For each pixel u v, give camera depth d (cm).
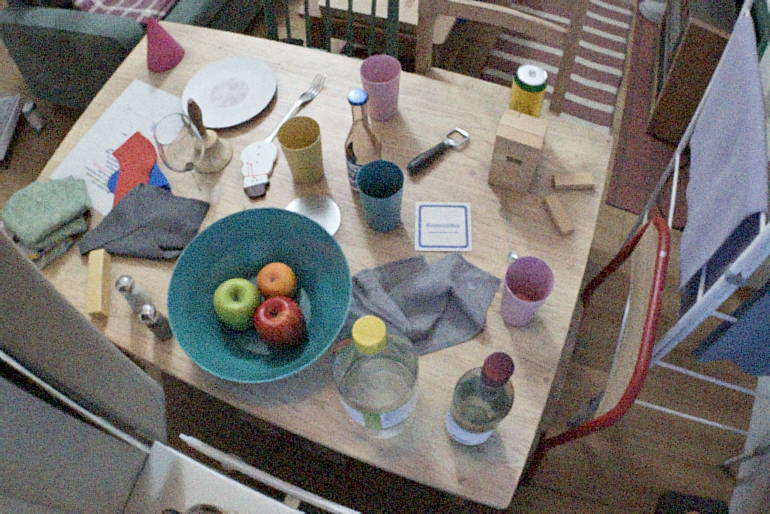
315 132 101.7
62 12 164.3
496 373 58.4
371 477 151.5
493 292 95.1
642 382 78.6
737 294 170.8
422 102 114.8
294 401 87.9
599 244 182.3
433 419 85.8
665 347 96.8
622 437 152.3
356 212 103.3
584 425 90.9
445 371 89.3
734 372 158.1
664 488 143.3
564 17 234.1
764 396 97.2
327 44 158.7
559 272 96.3
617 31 229.4
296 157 98.0
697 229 88.7
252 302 88.1
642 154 198.0
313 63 121.3
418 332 89.9
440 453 83.2
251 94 116.9
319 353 81.5
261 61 120.1
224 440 157.4
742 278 70.1
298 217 92.2
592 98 210.7
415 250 99.4
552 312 93.0
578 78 216.1
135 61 125.9
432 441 84.2
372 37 151.3
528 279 90.4
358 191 93.6
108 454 68.2
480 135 110.4
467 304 90.6
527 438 83.5
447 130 111.2
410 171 105.2
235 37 127.0
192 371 90.5
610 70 217.7
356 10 169.9
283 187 106.5
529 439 83.4
